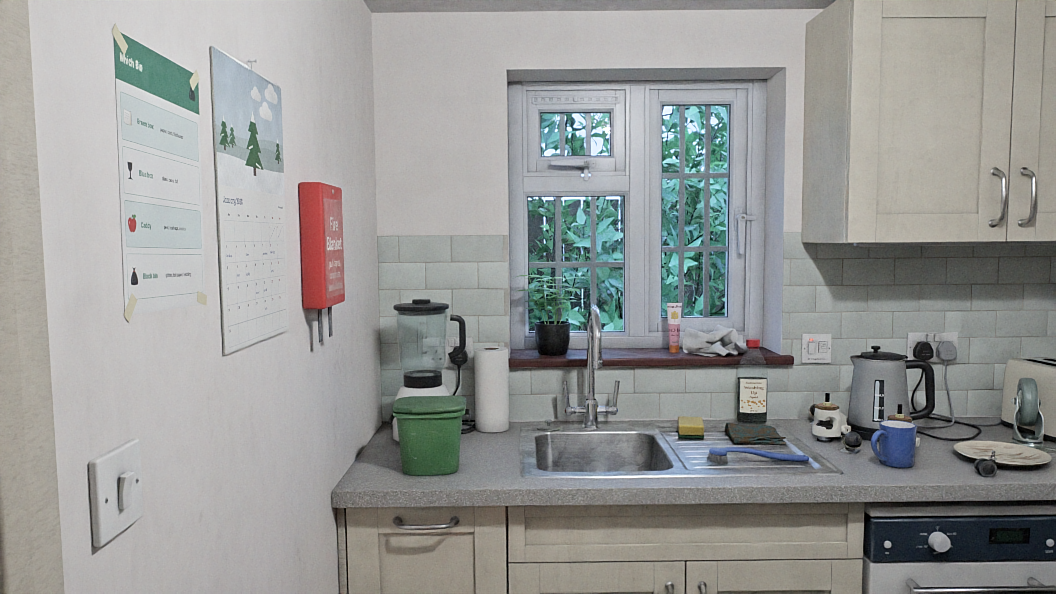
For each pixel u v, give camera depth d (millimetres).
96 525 750
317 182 1455
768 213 2392
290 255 1406
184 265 962
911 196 1938
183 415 957
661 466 1975
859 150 1919
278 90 1331
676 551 1739
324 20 1669
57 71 703
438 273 2260
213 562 1045
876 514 1717
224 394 1089
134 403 836
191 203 984
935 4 1891
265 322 1252
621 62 2215
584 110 2413
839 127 1978
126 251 821
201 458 1009
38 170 674
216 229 1066
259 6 1252
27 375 630
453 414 1757
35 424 639
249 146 1186
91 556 750
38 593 641
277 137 1323
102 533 753
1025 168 1925
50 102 692
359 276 2002
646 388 2292
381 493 1680
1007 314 2278
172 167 932
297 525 1433
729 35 2210
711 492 1683
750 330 2453
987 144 1920
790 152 2238
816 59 2127
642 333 2452
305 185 1453
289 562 1382
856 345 2284
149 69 876
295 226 1439
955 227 1937
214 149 1062
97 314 765
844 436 1934
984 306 2276
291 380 1405
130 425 827
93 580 754
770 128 2365
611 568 1741
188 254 974
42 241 651
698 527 1742
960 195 1938
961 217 1935
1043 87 1916
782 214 2264
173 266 932
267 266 1264
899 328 2281
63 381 708
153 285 881
